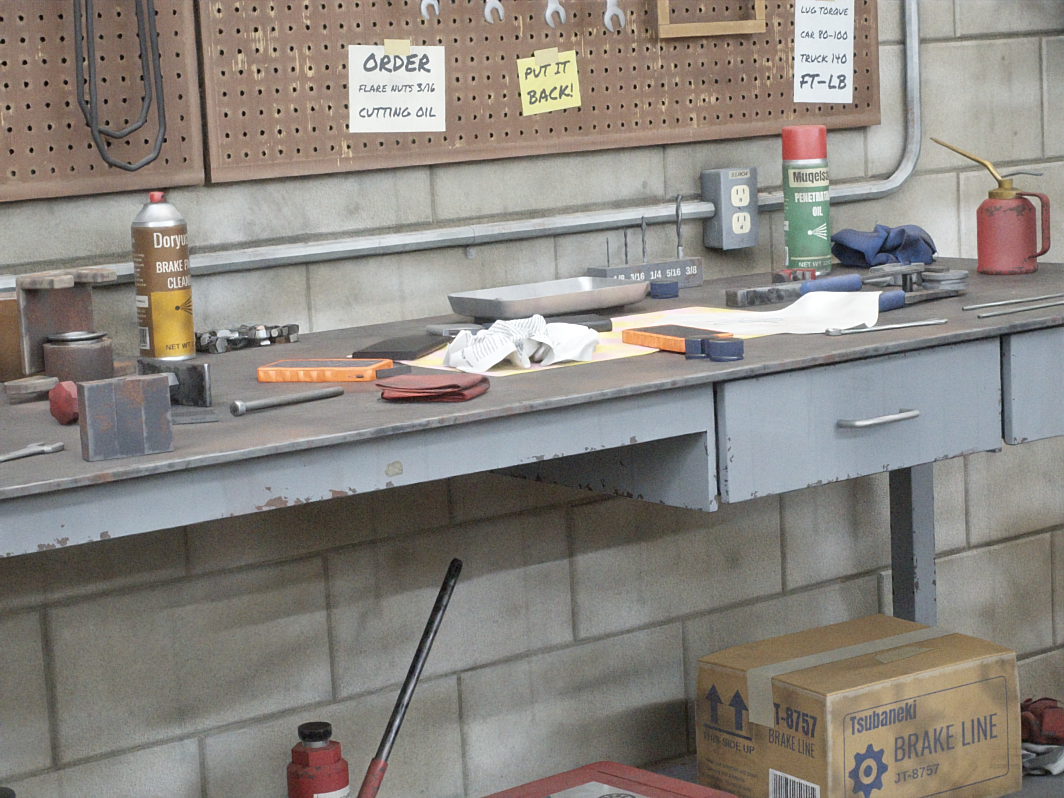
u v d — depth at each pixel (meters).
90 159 2.965
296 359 2.916
